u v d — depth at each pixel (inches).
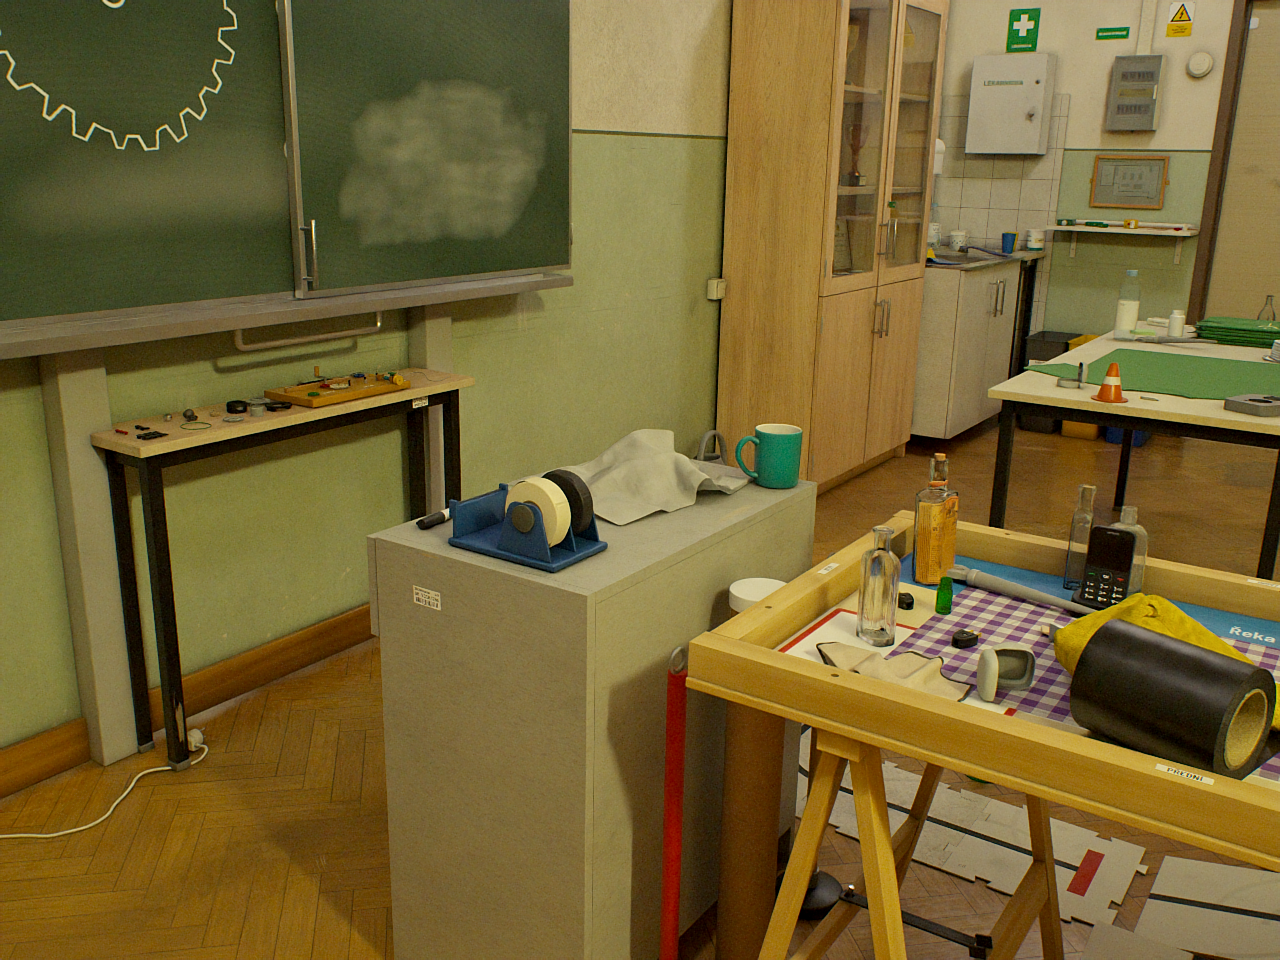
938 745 47.38
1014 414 115.29
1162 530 163.70
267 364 106.05
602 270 146.60
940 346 195.57
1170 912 79.17
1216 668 44.35
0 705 90.45
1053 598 62.07
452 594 62.09
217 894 79.87
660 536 65.61
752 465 174.26
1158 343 145.78
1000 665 53.32
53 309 84.53
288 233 100.70
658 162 152.86
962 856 85.52
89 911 77.84
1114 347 142.23
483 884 65.83
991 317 206.52
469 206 117.19
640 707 62.74
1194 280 212.67
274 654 111.72
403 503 123.93
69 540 91.25
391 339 118.38
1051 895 71.91
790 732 80.68
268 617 111.22
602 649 58.55
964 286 191.54
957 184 233.61
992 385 214.04
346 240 104.69
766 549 72.45
